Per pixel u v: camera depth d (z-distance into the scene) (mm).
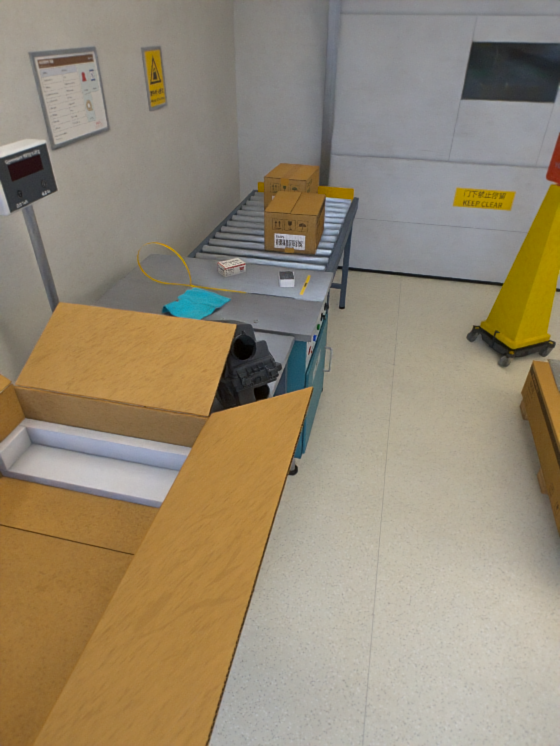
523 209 3652
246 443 970
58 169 1949
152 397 1189
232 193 4045
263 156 4020
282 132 3883
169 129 2813
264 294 2126
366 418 2682
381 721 1527
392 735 1497
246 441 976
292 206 2457
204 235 3571
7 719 825
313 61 3562
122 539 1103
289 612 1804
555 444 2064
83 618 964
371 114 3564
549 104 3291
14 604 985
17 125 1712
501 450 2492
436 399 2821
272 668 1648
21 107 1718
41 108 1812
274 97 3754
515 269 2969
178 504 907
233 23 3538
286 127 3855
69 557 1072
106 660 680
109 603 775
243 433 1007
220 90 3477
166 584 749
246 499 827
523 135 3425
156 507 1173
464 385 2931
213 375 1205
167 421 1187
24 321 1883
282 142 3925
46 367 1260
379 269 4171
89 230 2205
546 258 2812
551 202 2692
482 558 1992
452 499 2235
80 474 1222
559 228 2740
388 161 3675
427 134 3555
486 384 2941
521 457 2453
